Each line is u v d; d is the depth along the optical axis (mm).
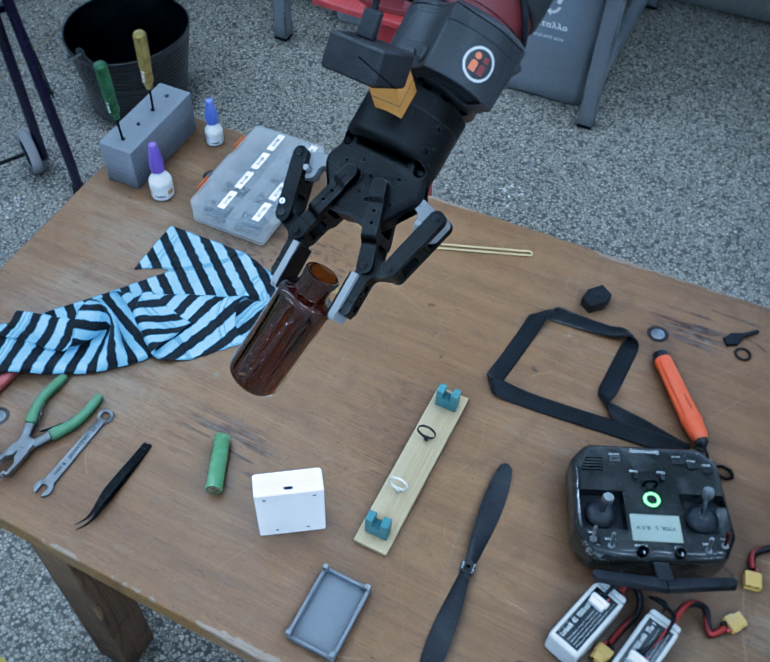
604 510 859
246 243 1156
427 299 1089
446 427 971
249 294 1100
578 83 2373
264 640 842
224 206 1146
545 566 878
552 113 2420
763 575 865
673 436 959
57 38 2707
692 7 2698
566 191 2236
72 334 1065
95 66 1098
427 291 1097
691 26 2640
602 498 845
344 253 1140
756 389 995
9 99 2534
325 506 925
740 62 2528
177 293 1105
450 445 964
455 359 1033
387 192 643
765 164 2272
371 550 894
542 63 2380
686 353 1028
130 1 2453
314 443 971
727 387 998
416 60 616
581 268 1111
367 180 654
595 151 2322
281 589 872
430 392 1006
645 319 1059
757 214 2166
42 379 1035
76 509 932
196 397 1013
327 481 942
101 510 927
